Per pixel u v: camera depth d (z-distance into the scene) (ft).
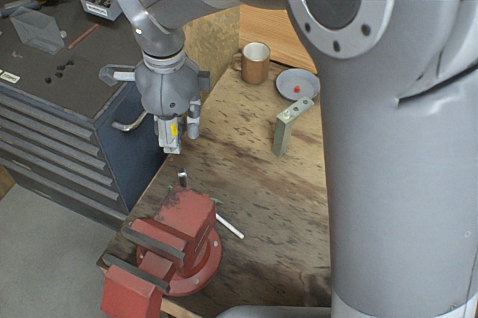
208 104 3.874
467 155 0.558
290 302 2.847
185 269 2.656
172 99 1.933
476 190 0.601
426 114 0.525
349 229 0.736
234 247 3.066
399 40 0.453
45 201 6.609
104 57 4.063
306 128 3.738
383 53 0.479
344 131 0.621
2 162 5.543
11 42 4.153
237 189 3.353
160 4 1.279
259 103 3.898
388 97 0.525
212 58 4.575
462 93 0.502
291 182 3.405
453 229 0.639
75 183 5.046
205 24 4.238
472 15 0.403
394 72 0.486
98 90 3.808
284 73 4.026
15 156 5.260
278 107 3.875
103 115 3.696
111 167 4.177
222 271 2.959
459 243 0.660
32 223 6.384
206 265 2.887
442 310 0.754
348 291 0.841
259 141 3.639
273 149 3.561
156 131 2.444
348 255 0.780
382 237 0.683
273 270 2.973
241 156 3.542
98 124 3.674
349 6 0.481
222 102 3.893
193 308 2.807
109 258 2.302
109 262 2.298
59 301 5.724
